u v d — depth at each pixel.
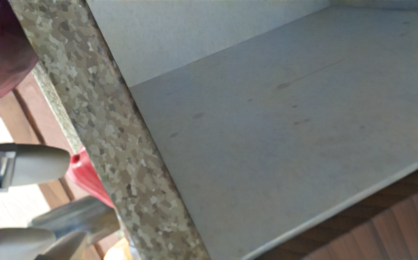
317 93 0.422
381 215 0.242
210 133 0.413
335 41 0.560
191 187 0.331
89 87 0.187
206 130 0.423
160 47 0.683
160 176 0.197
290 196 0.281
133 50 0.671
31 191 0.661
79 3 0.185
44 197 0.660
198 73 0.622
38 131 0.659
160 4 0.681
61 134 0.669
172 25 0.687
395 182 0.264
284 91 0.454
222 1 0.708
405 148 0.290
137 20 0.672
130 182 0.193
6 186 0.226
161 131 0.458
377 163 0.285
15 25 0.280
